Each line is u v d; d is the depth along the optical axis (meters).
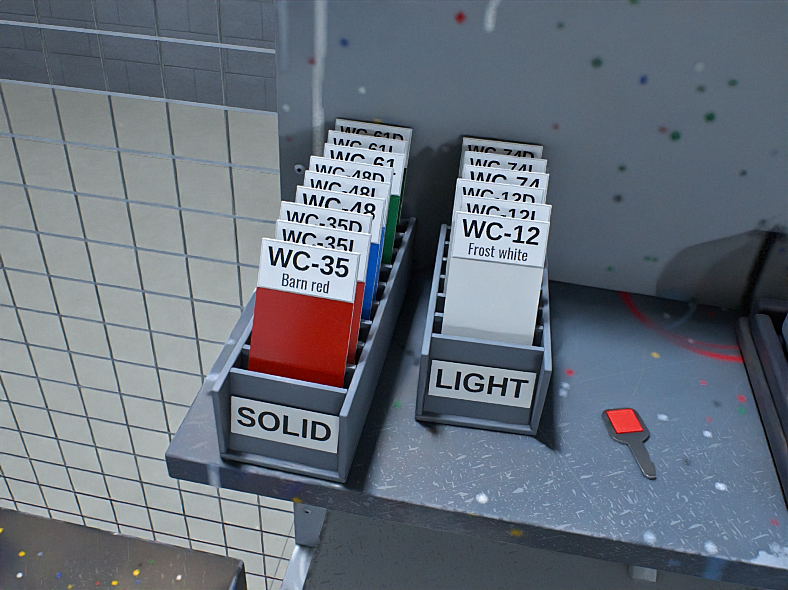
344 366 0.386
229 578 0.803
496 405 0.423
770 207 0.479
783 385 0.424
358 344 0.402
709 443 0.426
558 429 0.429
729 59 0.431
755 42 0.422
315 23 0.464
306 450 0.391
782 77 0.431
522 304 0.417
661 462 0.414
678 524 0.382
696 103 0.449
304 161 0.523
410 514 0.391
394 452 0.410
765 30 0.418
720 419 0.442
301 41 0.472
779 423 0.419
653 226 0.503
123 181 0.663
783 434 0.413
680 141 0.465
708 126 0.456
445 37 0.454
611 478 0.403
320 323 0.384
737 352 0.490
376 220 0.419
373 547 0.492
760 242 0.495
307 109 0.499
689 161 0.471
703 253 0.507
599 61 0.445
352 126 0.493
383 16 0.454
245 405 0.385
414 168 0.510
